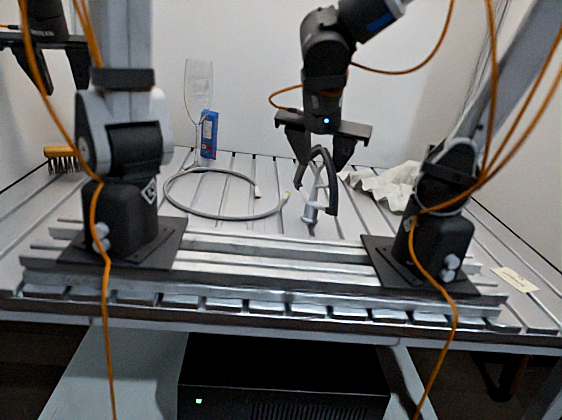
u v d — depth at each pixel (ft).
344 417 2.551
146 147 1.405
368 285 1.569
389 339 1.703
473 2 2.837
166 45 2.883
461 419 4.049
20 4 1.009
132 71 1.268
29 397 3.649
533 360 4.983
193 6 2.774
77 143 1.370
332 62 1.487
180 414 2.471
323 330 1.662
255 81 3.027
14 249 1.679
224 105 3.101
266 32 2.871
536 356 5.057
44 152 2.336
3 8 2.009
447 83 3.095
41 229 1.846
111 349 3.363
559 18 1.173
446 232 1.465
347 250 1.783
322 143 3.280
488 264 2.106
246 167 2.981
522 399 4.390
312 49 1.438
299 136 1.945
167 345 3.484
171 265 1.478
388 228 2.345
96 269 1.479
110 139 1.323
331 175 2.042
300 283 1.550
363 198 2.724
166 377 3.182
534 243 2.349
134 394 3.006
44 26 1.847
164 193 2.333
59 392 2.940
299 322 1.593
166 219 1.784
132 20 1.206
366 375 2.601
